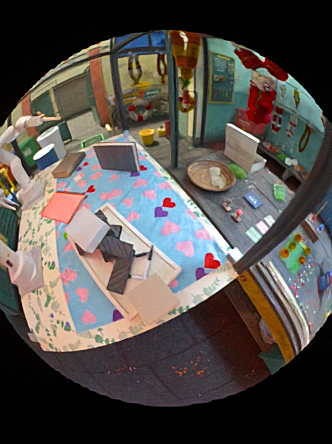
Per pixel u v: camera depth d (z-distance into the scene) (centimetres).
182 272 45.7
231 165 98.7
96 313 38.0
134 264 46.3
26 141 219.6
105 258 45.7
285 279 56.5
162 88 343.0
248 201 84.2
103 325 35.9
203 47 101.4
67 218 58.8
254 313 94.1
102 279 43.4
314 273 53.6
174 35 21.4
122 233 53.1
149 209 60.8
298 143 170.9
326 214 135.8
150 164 78.9
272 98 21.7
